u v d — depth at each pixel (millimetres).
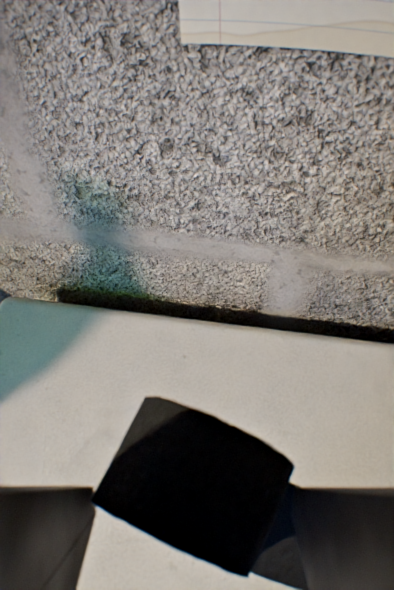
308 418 349
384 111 263
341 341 389
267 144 296
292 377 369
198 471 116
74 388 364
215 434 121
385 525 70
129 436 132
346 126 275
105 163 327
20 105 294
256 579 284
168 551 295
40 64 270
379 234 342
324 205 329
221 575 286
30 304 412
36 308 409
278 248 371
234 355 381
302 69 251
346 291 401
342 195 319
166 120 292
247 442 121
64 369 374
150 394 362
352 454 332
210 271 410
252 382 367
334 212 332
